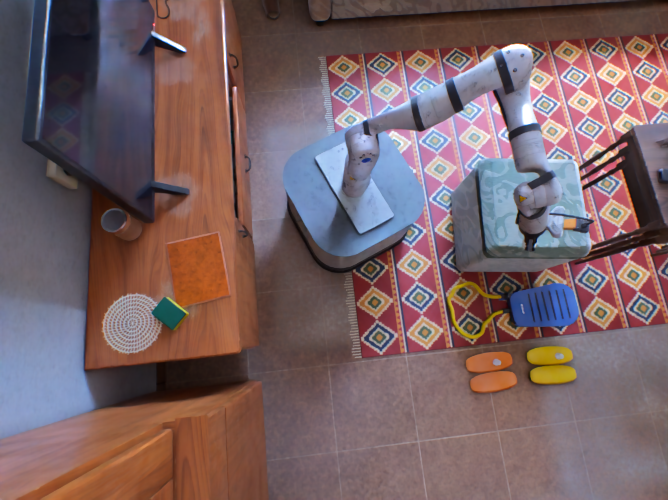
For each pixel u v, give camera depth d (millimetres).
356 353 1515
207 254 1054
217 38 1224
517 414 1481
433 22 1906
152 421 723
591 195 1705
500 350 1536
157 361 987
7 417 734
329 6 1736
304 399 1469
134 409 928
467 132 1760
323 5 1717
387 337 1529
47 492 403
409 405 1476
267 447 1425
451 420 1468
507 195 1300
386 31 1884
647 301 1598
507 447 1451
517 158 885
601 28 1931
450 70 1836
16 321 778
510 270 1553
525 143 864
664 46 1911
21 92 855
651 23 1949
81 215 1035
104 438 610
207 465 684
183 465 682
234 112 1426
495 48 1875
